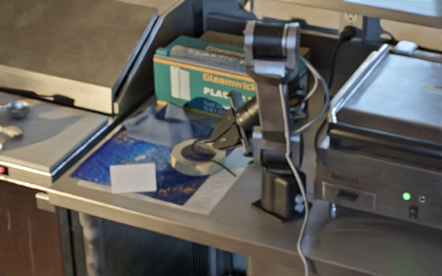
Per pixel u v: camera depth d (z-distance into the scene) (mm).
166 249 3167
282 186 2379
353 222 2394
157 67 2787
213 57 2770
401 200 2321
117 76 2773
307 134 2698
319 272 2303
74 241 2718
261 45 2173
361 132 2213
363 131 2214
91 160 2620
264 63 2189
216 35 2989
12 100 2830
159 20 2882
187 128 2669
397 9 2685
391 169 2315
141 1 2967
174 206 2458
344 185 2365
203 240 2398
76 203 2508
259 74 2191
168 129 2668
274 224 2394
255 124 2471
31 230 2692
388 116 2289
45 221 2658
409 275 2240
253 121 2465
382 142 2197
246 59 2194
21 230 2706
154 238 3088
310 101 2831
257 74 2182
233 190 2505
